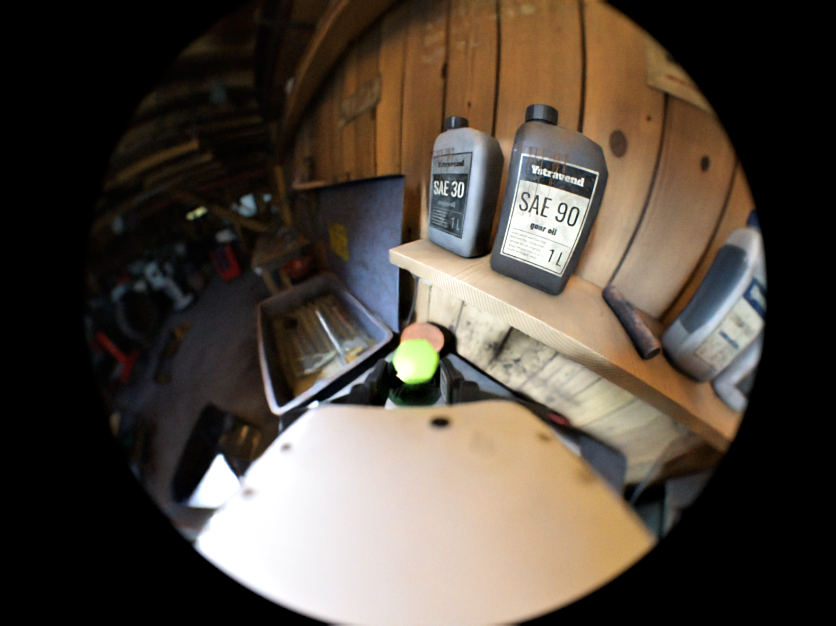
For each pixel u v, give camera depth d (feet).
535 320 0.450
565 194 0.351
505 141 0.700
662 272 0.354
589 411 0.904
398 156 1.274
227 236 7.032
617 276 0.579
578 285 0.650
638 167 0.278
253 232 12.920
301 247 4.995
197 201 5.666
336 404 0.233
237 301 6.101
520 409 0.167
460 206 0.638
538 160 0.349
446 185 0.656
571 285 0.642
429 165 1.131
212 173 4.325
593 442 0.797
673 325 0.227
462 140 0.494
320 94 1.492
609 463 0.548
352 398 0.236
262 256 4.165
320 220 3.608
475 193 0.567
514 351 1.343
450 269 0.673
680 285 0.271
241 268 8.136
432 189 0.741
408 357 0.294
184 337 3.267
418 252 0.806
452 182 0.621
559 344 0.412
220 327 4.486
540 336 0.454
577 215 0.356
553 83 0.320
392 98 0.947
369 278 2.048
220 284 7.296
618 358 0.291
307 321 2.740
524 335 1.210
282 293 2.614
